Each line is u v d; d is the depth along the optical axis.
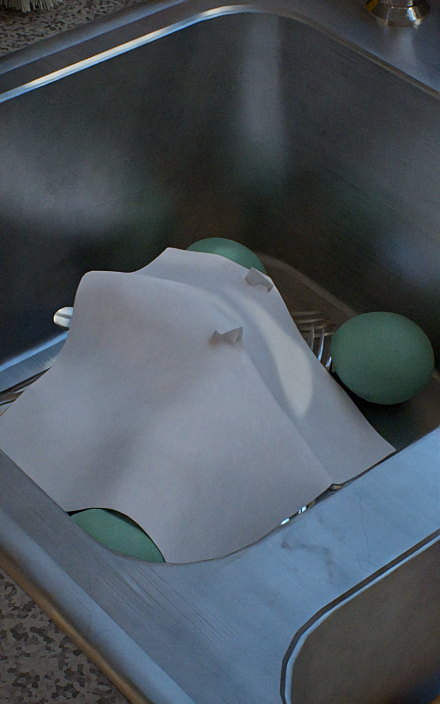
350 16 0.999
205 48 1.014
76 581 0.646
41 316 1.036
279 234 1.104
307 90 1.023
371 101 0.979
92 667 0.617
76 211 1.010
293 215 1.086
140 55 0.980
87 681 0.612
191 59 1.011
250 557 0.657
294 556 0.658
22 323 1.028
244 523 0.843
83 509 0.884
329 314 1.074
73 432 0.871
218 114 1.049
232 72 1.033
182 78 1.014
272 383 0.947
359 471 0.961
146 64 0.987
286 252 1.108
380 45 0.972
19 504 0.679
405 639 0.695
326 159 1.036
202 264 1.023
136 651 0.619
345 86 0.992
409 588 0.674
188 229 1.090
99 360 0.921
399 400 0.980
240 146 1.069
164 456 0.810
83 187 1.004
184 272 1.017
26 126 0.947
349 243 1.051
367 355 0.967
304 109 1.033
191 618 0.633
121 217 1.040
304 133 1.043
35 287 1.019
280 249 1.111
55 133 0.966
